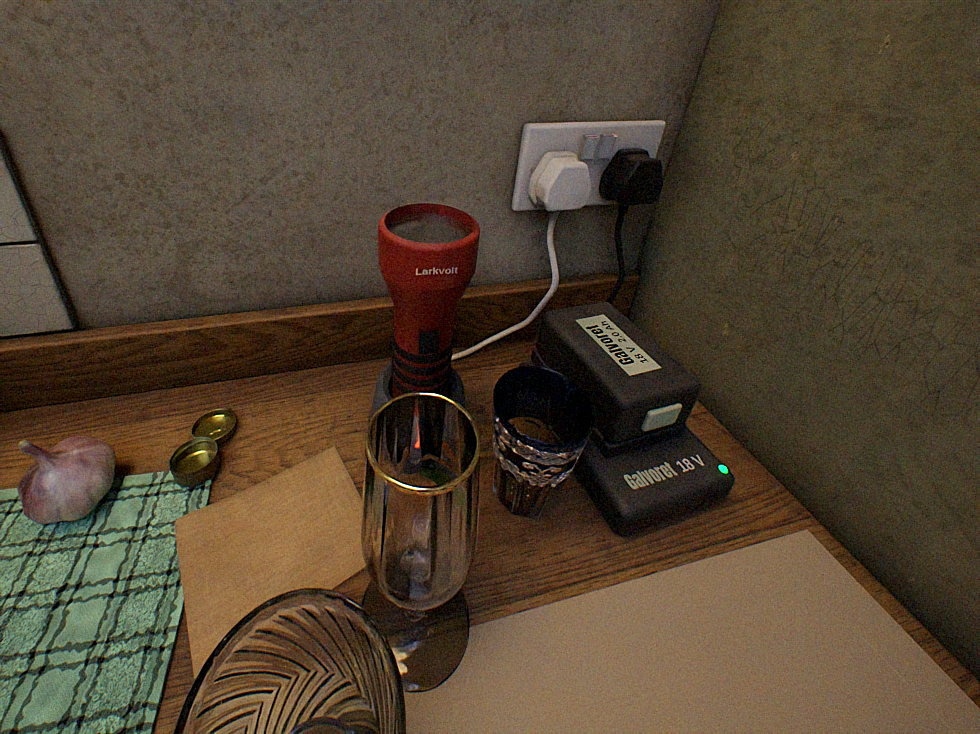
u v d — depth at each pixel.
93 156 0.317
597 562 0.288
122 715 0.217
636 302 0.496
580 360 0.339
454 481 0.174
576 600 0.267
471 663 0.240
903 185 0.264
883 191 0.273
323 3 0.306
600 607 0.265
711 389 0.407
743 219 0.364
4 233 0.320
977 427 0.241
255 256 0.383
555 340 0.368
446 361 0.322
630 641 0.251
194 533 0.288
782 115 0.328
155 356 0.384
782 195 0.333
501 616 0.260
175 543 0.286
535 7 0.340
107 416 0.376
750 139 0.354
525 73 0.363
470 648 0.246
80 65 0.290
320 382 0.417
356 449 0.355
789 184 0.327
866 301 0.286
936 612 0.263
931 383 0.258
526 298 0.455
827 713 0.227
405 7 0.319
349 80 0.334
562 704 0.227
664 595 0.271
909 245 0.263
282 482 0.326
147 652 0.238
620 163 0.401
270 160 0.348
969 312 0.241
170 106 0.314
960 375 0.246
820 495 0.322
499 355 0.458
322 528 0.298
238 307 0.403
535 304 0.462
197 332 0.383
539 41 0.353
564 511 0.317
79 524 0.294
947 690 0.236
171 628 0.247
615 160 0.405
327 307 0.411
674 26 0.374
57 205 0.327
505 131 0.383
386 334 0.434
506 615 0.261
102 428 0.365
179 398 0.395
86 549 0.281
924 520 0.266
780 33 0.326
